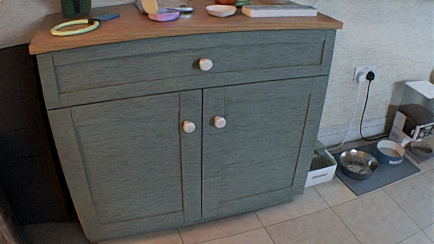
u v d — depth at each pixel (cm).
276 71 104.5
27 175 120.9
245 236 134.1
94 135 96.8
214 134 109.6
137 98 94.5
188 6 101.0
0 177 117.1
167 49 89.8
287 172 131.7
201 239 132.4
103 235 118.3
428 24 170.8
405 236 129.2
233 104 106.8
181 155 109.9
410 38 171.5
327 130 184.5
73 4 97.2
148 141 104.0
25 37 110.5
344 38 156.8
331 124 184.7
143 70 91.5
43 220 129.9
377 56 170.0
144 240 130.5
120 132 99.2
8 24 105.3
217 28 89.7
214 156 114.5
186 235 134.0
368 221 139.2
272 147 121.8
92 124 94.8
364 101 184.4
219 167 117.8
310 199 153.0
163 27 85.6
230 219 142.4
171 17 90.6
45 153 120.5
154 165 109.5
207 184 120.3
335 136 188.4
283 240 132.0
